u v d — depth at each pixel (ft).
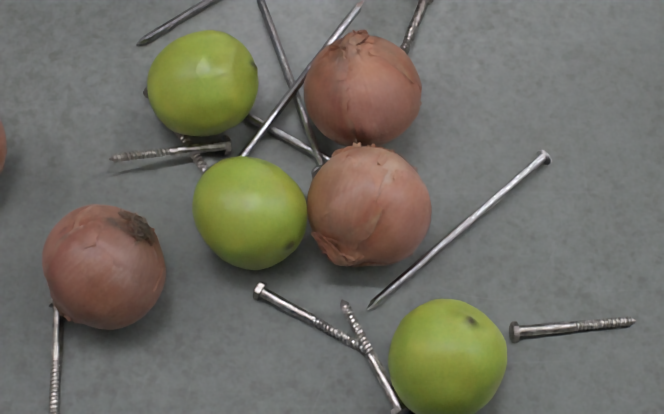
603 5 3.212
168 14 3.179
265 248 2.716
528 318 2.814
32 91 3.070
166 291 2.832
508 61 3.127
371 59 2.850
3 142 2.834
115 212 2.681
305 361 2.761
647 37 3.169
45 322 2.793
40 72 3.096
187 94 2.839
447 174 2.978
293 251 2.809
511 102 3.072
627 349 2.782
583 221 2.926
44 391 2.719
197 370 2.748
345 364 2.760
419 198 2.726
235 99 2.861
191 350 2.769
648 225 2.924
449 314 2.570
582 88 3.094
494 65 3.121
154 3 3.194
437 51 3.137
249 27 3.163
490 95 3.080
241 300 2.825
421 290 2.842
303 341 2.783
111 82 3.084
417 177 2.755
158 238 2.892
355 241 2.717
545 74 3.111
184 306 2.817
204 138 3.014
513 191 2.960
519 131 3.035
